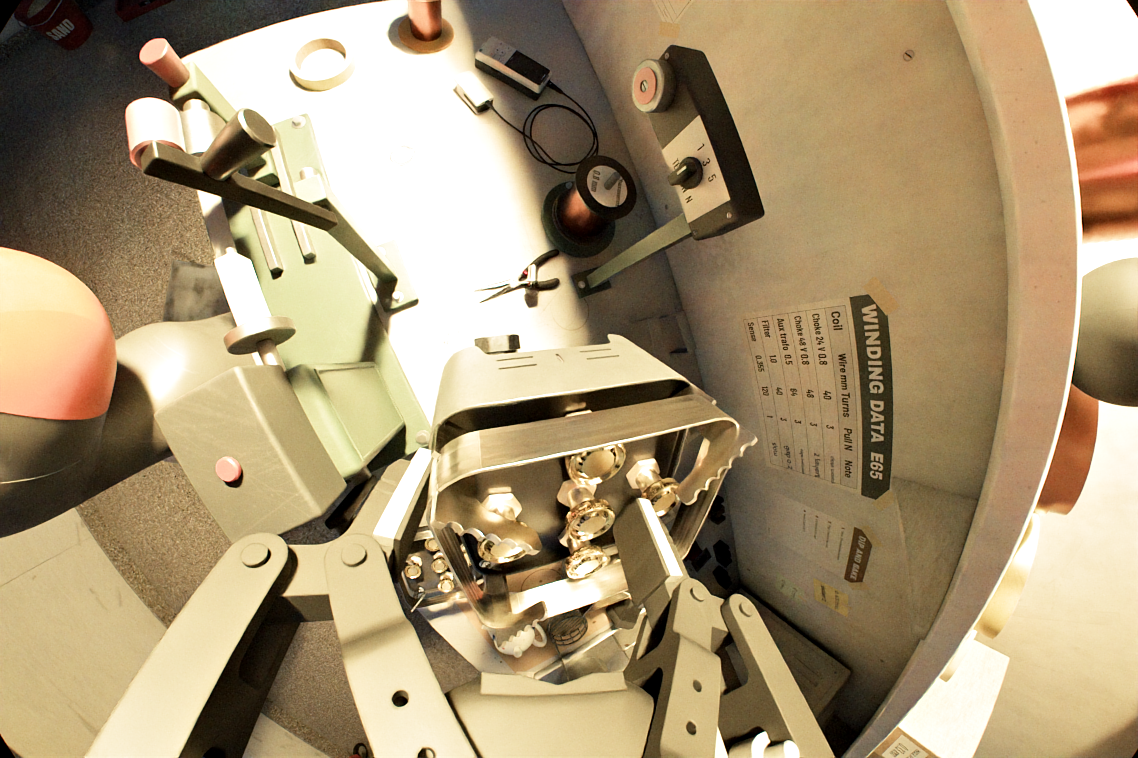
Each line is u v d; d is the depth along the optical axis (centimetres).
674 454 14.5
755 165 29.1
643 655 6.9
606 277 38.7
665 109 17.6
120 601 52.8
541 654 50.1
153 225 63.1
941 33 8.9
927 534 19.8
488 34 33.7
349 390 23.3
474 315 39.6
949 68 9.9
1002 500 7.1
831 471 36.6
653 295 50.3
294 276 28.9
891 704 13.8
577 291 44.4
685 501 9.3
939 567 16.7
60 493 8.0
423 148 33.7
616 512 15.5
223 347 26.3
